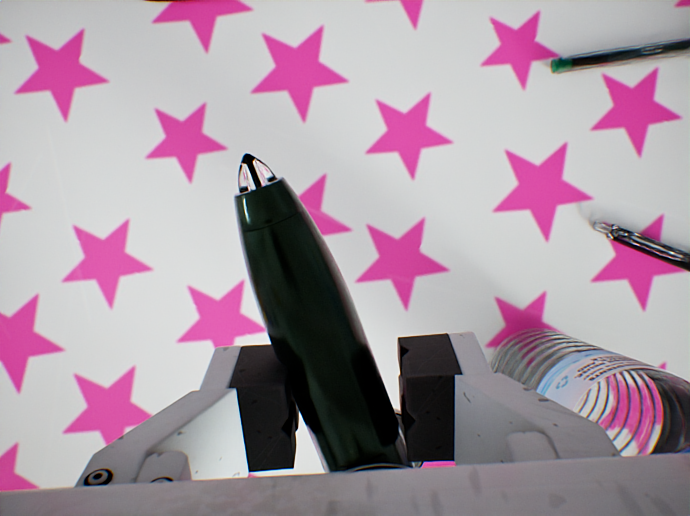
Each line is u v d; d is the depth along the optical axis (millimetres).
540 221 337
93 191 337
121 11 336
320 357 100
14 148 337
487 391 92
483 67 337
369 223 337
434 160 337
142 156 337
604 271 337
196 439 91
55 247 337
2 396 337
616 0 337
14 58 336
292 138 337
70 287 337
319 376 101
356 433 104
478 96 337
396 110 337
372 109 337
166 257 337
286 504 61
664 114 337
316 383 102
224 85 337
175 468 78
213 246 337
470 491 61
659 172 337
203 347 337
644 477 61
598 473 63
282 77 337
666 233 337
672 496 59
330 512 59
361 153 337
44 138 337
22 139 337
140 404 338
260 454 103
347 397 103
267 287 98
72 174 337
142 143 337
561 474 63
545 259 337
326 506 60
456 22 337
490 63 337
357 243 337
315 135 337
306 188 337
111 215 337
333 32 337
